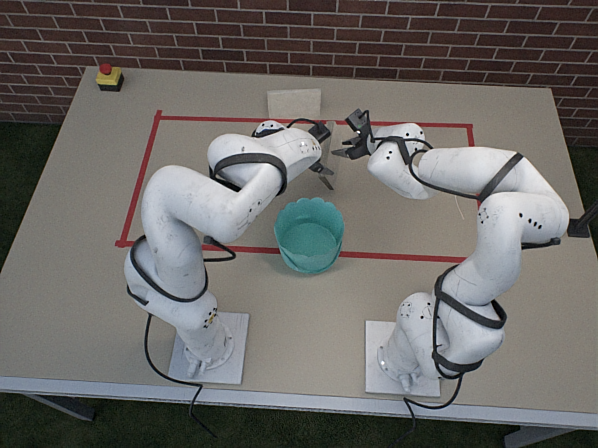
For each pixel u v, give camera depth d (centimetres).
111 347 125.6
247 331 127.3
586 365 124.3
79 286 134.1
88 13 207.3
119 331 127.7
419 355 95.4
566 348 126.5
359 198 149.8
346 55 219.3
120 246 140.5
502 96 172.5
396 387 119.7
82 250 139.8
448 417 119.1
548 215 80.1
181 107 168.5
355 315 130.5
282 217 135.5
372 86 174.5
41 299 132.1
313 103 162.4
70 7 205.3
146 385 121.1
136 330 127.9
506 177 86.4
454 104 170.3
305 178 153.5
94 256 138.9
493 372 123.2
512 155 88.1
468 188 87.7
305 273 136.7
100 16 208.3
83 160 156.3
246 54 221.5
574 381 122.2
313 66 225.5
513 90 174.0
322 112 167.9
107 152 158.1
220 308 131.2
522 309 131.8
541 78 225.2
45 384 121.0
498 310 89.4
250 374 122.4
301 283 135.1
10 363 123.3
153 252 82.1
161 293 90.4
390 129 112.7
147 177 153.2
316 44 214.9
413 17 201.1
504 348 126.3
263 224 144.8
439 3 195.2
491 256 78.6
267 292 133.7
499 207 76.7
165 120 165.4
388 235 143.2
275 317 130.0
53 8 206.1
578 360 124.9
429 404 119.4
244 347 124.4
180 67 230.0
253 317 130.0
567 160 158.0
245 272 136.7
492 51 213.7
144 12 205.5
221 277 135.9
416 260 139.1
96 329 128.0
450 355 88.5
